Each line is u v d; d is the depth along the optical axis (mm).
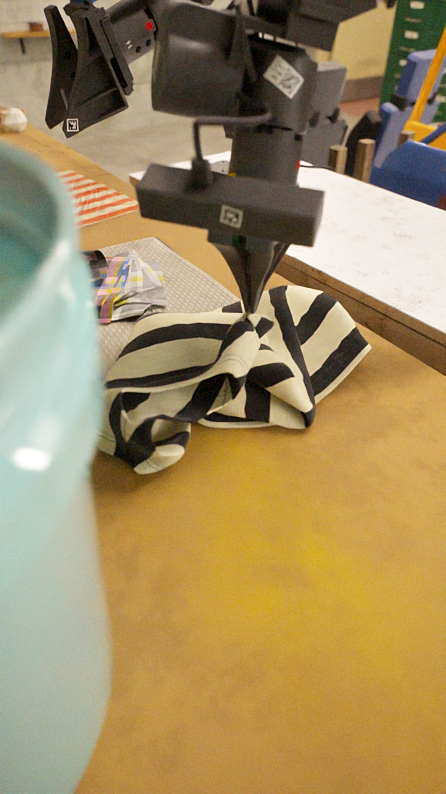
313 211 341
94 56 587
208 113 400
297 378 532
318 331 602
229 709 325
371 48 5309
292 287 621
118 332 631
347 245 815
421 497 451
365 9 371
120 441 473
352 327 592
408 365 592
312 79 406
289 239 358
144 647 353
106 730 315
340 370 564
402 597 382
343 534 422
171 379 503
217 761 304
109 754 306
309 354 587
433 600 380
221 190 356
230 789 294
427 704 328
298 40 367
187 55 369
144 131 4592
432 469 475
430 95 2522
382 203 949
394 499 449
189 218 369
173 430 496
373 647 354
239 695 331
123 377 512
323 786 296
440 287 718
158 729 316
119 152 4128
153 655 349
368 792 294
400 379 573
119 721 319
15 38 3819
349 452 490
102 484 458
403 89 2412
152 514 435
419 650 353
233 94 389
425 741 313
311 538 419
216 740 312
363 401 545
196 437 503
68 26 3967
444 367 656
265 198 350
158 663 345
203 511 438
